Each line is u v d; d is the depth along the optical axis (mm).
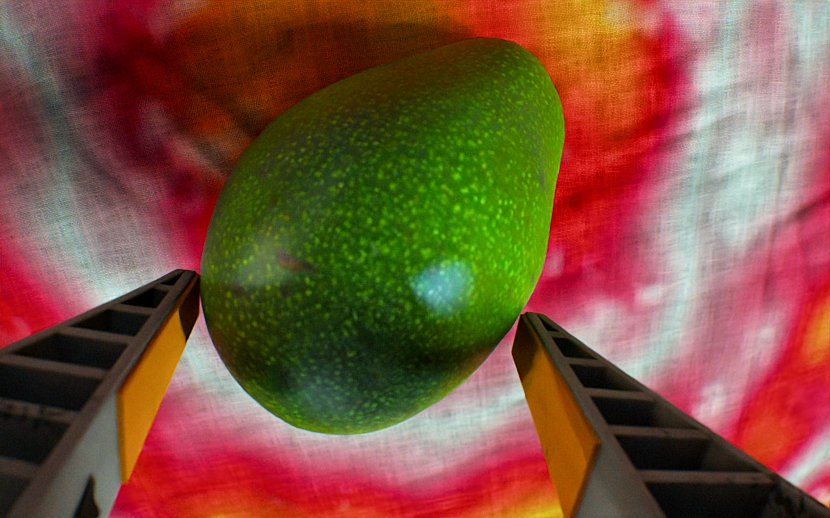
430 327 113
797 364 240
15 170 167
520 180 124
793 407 252
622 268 207
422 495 244
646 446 98
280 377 112
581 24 169
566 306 211
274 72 165
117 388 88
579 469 98
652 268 209
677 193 197
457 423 228
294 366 110
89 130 165
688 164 192
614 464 89
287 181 113
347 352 110
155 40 157
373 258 107
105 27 153
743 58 178
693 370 233
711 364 233
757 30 175
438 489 243
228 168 175
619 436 97
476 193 115
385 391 116
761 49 178
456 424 229
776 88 184
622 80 178
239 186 121
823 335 235
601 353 222
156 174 173
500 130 124
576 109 180
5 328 189
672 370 231
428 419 226
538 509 257
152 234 181
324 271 107
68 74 157
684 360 230
